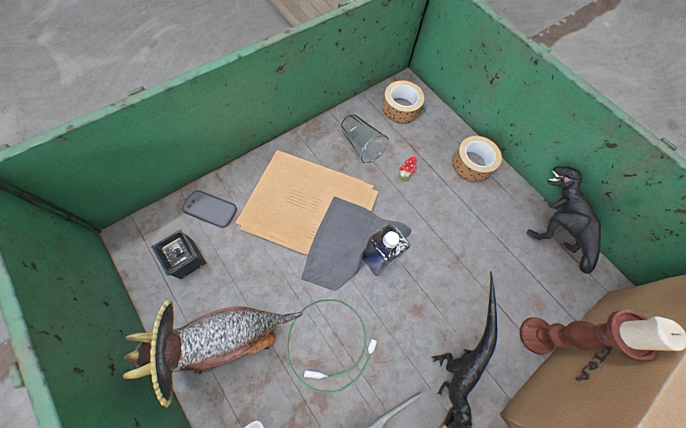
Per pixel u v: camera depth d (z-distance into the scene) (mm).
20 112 1462
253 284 670
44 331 393
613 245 708
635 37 1947
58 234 545
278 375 602
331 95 821
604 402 441
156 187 693
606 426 409
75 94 1522
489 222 758
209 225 716
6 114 1453
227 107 638
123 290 633
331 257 683
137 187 659
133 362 473
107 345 486
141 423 451
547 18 1969
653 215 604
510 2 2011
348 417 584
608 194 654
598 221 645
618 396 433
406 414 592
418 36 848
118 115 511
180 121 594
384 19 717
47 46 1632
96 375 428
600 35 1934
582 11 2019
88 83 1553
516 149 785
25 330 371
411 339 645
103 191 613
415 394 606
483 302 684
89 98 1517
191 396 582
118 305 583
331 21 628
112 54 1637
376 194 759
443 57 817
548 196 782
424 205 769
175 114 576
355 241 701
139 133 561
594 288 711
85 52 1631
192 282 664
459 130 868
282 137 824
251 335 512
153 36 1706
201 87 564
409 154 826
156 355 442
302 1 1555
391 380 613
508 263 723
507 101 732
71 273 512
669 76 1824
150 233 700
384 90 910
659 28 1996
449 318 663
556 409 500
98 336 480
